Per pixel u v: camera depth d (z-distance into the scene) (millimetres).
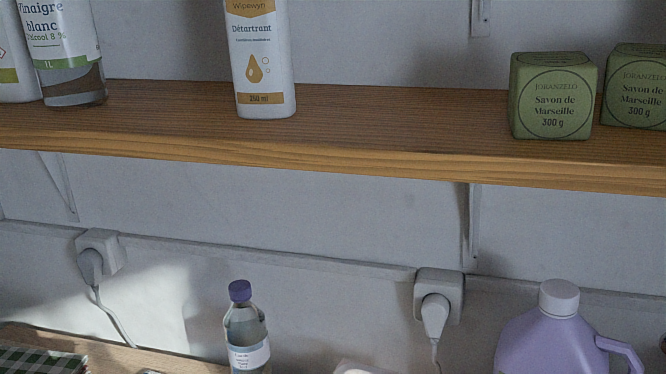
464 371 923
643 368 670
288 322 991
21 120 710
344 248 896
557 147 538
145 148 639
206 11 804
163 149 632
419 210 831
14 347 1025
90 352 1084
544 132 550
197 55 836
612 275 784
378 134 596
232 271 982
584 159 510
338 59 776
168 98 765
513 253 815
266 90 642
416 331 919
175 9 817
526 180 526
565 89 530
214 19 806
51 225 1055
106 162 967
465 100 688
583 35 676
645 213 738
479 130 591
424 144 563
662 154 511
